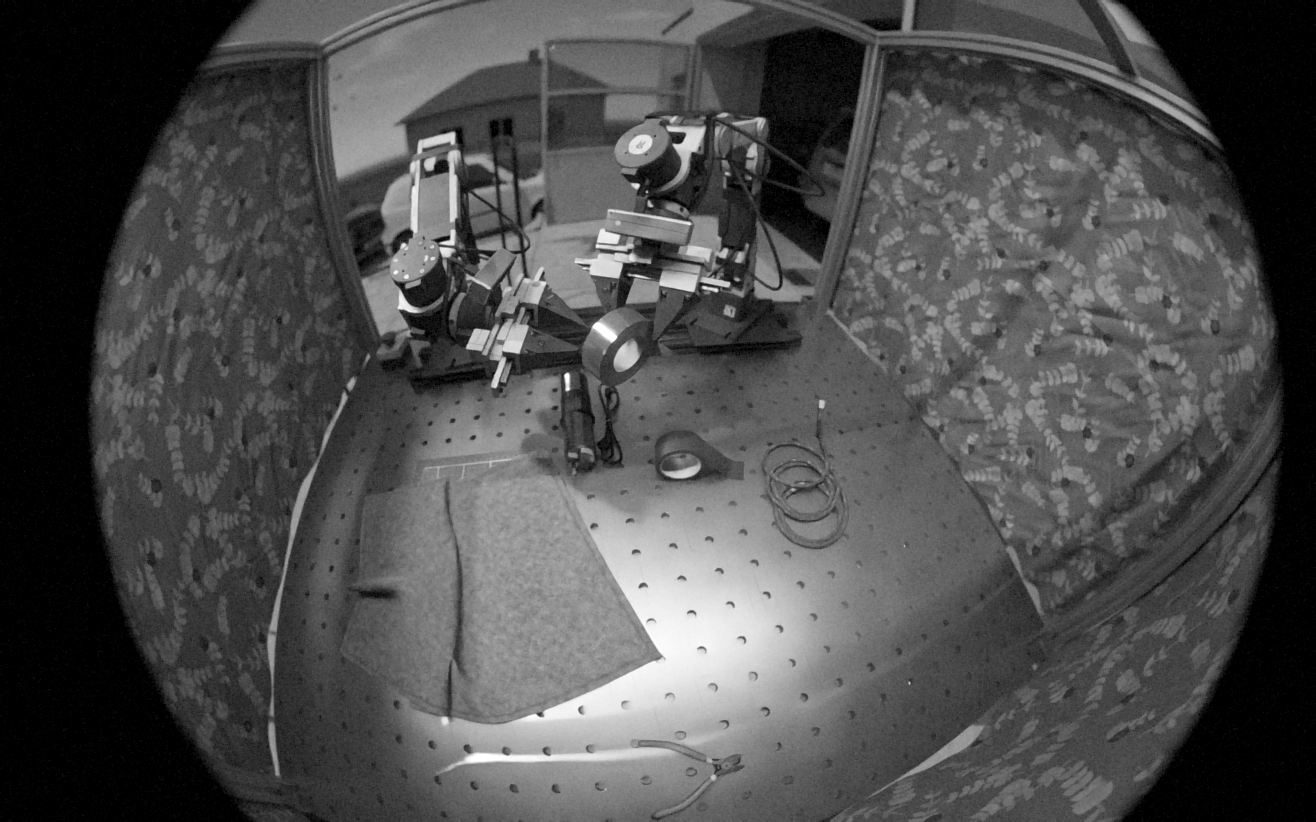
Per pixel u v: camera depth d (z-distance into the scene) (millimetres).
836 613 437
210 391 218
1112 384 291
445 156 443
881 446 668
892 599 449
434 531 449
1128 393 262
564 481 560
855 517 551
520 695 325
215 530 192
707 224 4272
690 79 3191
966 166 472
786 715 338
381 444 559
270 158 243
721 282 400
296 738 151
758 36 2286
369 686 272
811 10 427
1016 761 137
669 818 237
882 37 458
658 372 766
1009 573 467
